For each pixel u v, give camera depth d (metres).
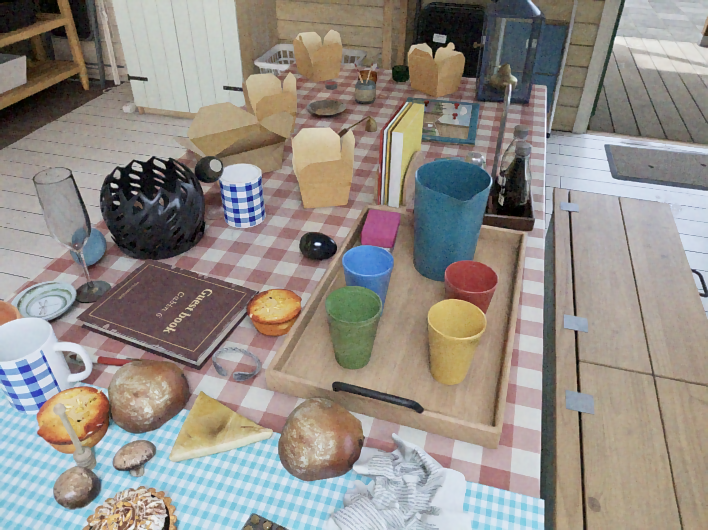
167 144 3.135
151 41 3.150
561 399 1.122
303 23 3.391
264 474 0.649
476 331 0.738
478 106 1.571
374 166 1.287
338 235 1.056
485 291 0.757
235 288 0.891
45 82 3.459
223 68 3.124
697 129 3.381
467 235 0.877
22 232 2.406
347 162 1.064
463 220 0.853
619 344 1.250
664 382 1.160
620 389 1.144
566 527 0.907
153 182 1.069
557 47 3.012
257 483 0.639
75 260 0.942
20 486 0.632
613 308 1.349
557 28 2.971
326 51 1.696
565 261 1.503
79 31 3.736
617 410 1.101
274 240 1.040
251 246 1.024
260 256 0.999
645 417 1.087
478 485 0.639
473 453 0.675
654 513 0.927
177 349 0.781
